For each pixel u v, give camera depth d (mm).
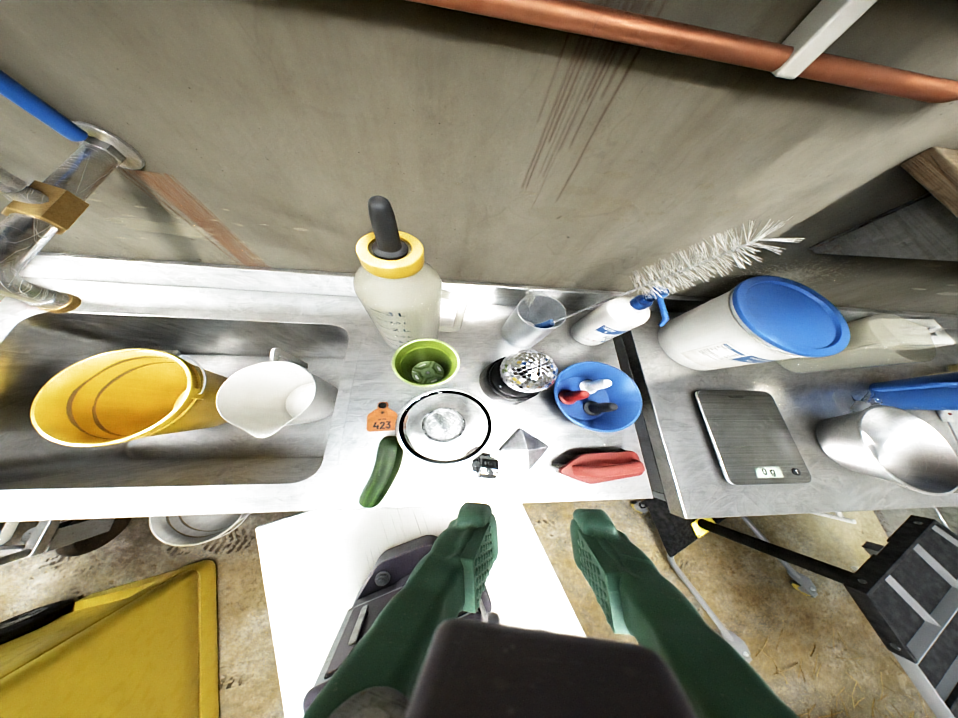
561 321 514
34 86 235
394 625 69
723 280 551
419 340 461
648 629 70
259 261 490
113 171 314
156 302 540
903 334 674
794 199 351
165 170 313
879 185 330
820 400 626
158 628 781
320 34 203
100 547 996
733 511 495
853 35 203
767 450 536
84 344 582
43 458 528
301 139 278
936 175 278
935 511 1264
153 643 759
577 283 564
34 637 752
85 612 842
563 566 1158
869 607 598
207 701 841
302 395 771
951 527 1225
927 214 343
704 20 195
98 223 397
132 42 207
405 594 79
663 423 551
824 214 376
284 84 233
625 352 656
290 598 443
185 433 698
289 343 693
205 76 228
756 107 249
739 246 301
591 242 436
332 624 437
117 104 248
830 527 1376
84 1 187
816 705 1071
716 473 521
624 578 83
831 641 1169
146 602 776
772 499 513
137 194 346
